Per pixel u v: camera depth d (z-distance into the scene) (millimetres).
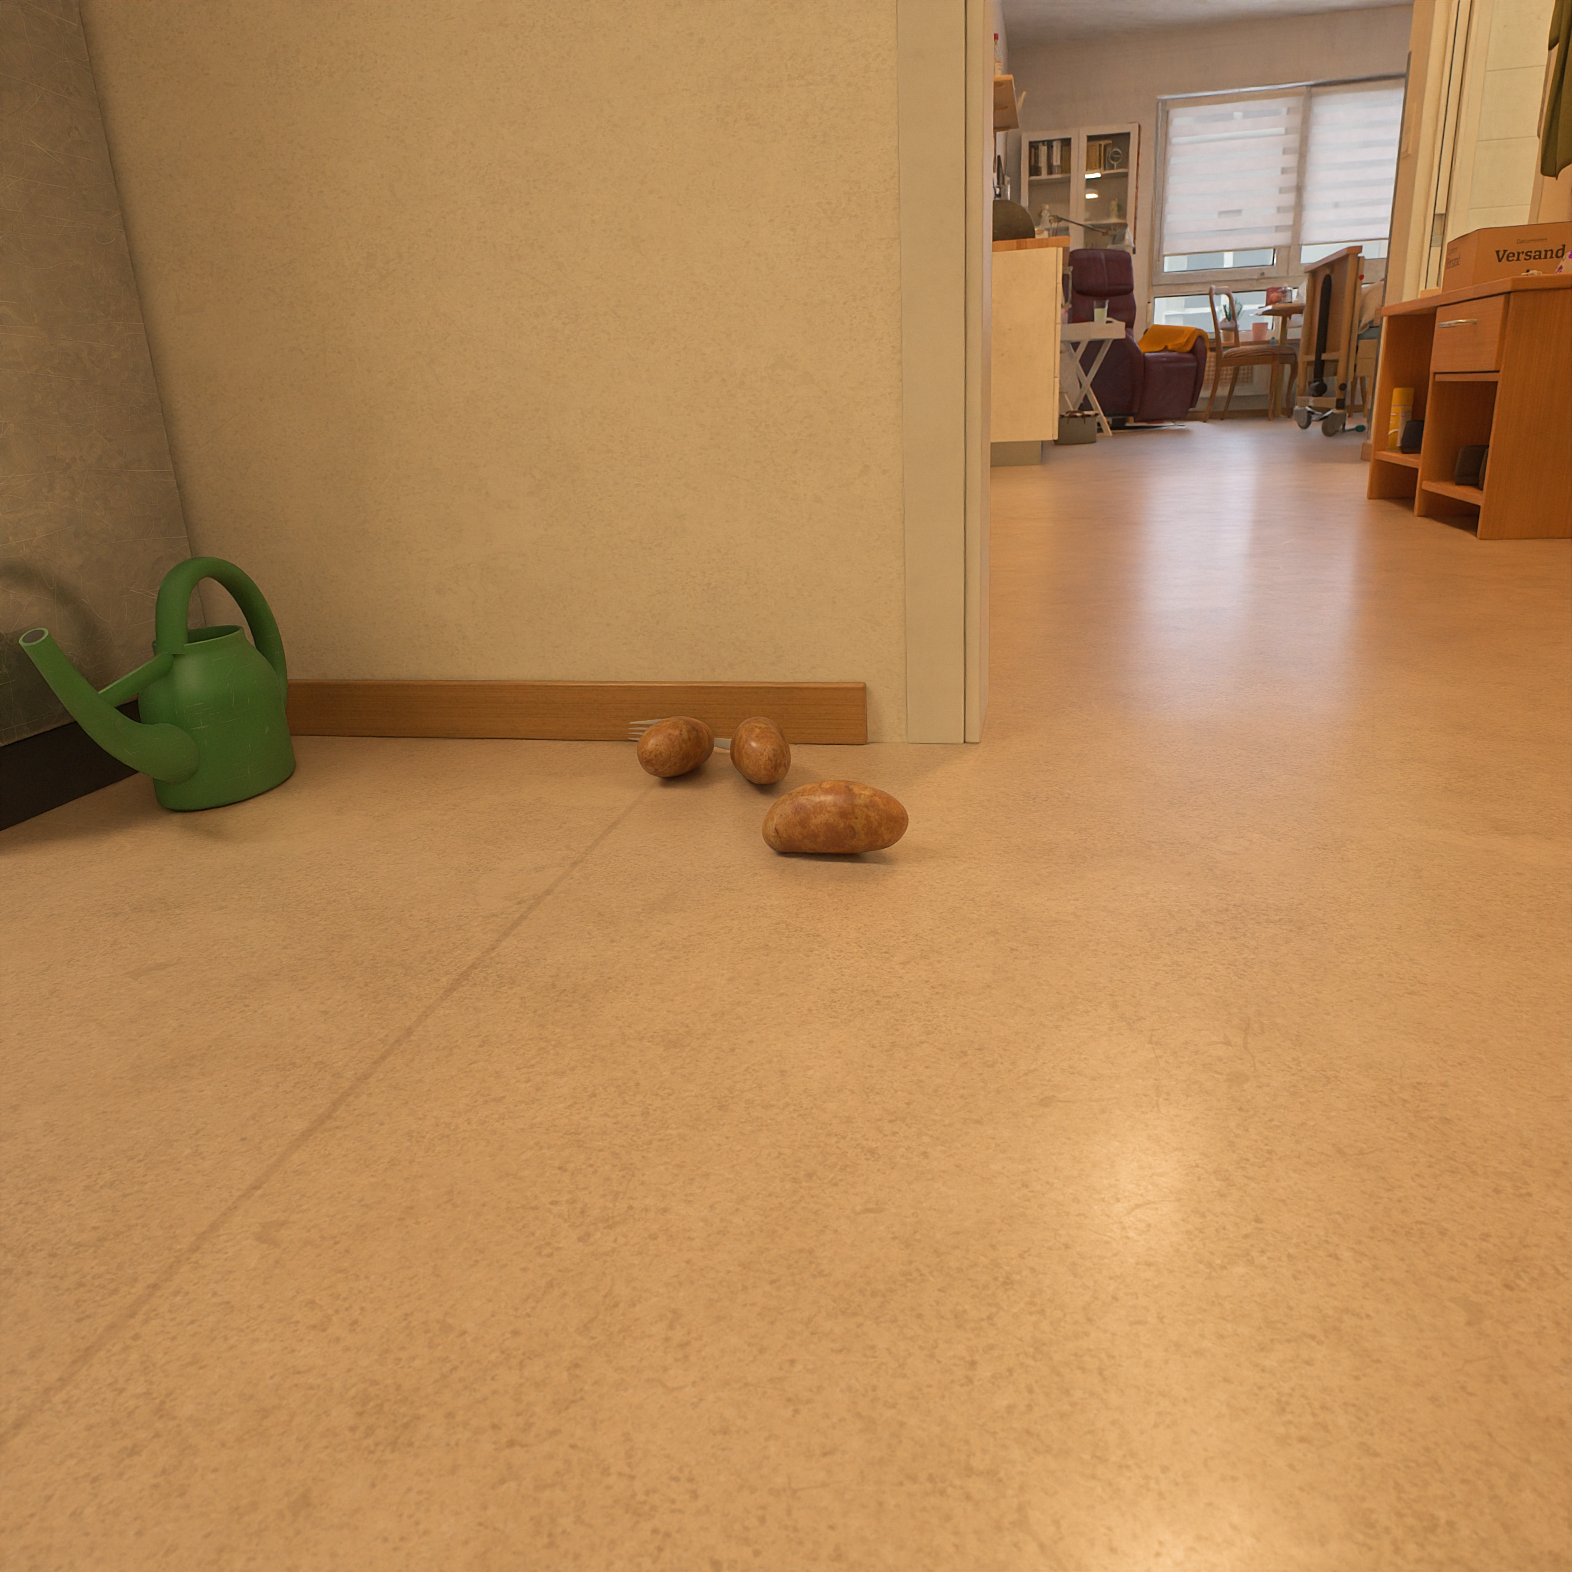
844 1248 459
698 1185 500
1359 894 745
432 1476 370
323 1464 376
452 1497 362
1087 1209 474
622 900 792
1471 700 1160
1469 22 3572
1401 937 686
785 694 1112
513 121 1013
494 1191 503
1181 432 7018
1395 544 2197
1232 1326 412
